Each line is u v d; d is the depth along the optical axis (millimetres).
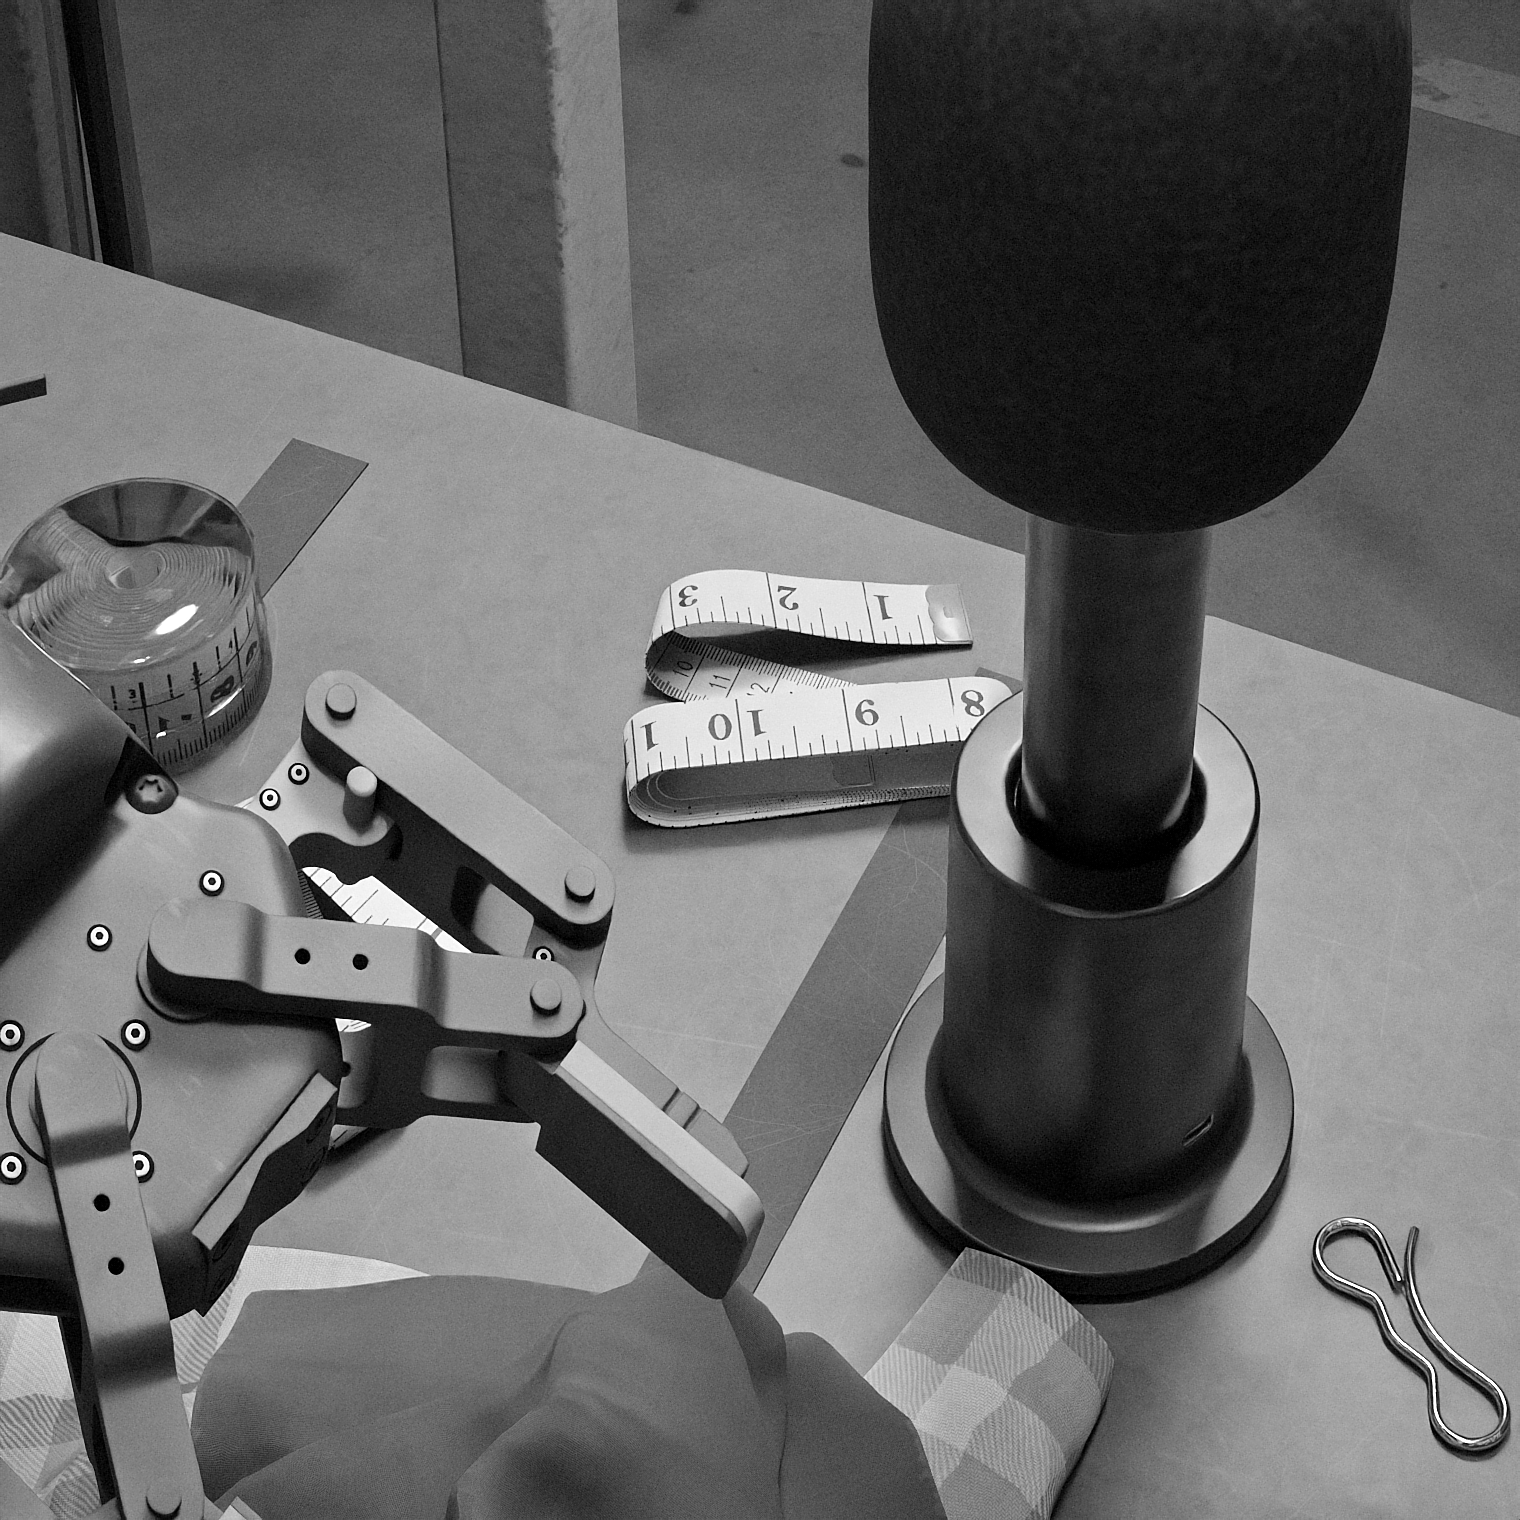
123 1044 496
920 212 542
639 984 731
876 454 2107
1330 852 752
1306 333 538
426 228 2296
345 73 2439
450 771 530
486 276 1194
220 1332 666
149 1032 497
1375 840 755
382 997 502
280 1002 500
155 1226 482
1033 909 629
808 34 2454
